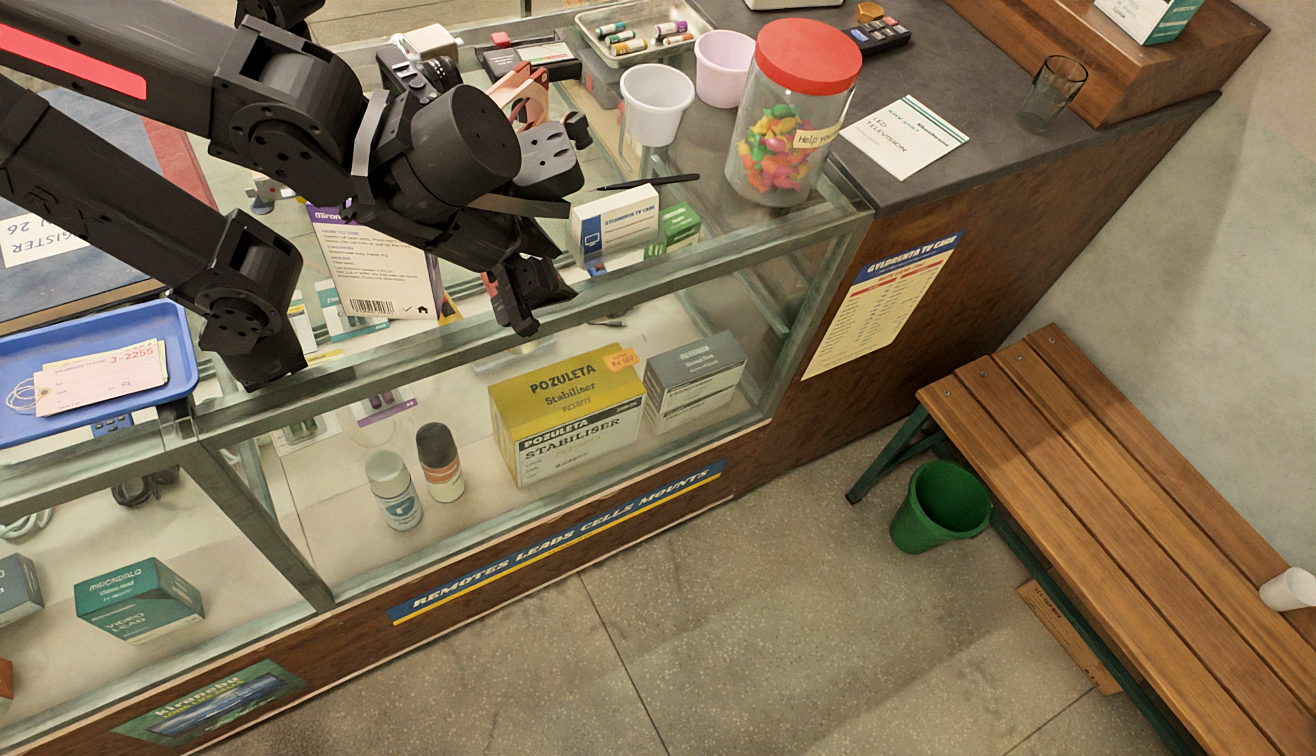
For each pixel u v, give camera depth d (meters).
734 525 1.620
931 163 0.927
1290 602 1.151
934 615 1.569
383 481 0.953
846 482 1.717
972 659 1.527
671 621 1.487
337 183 0.434
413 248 0.610
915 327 1.284
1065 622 1.530
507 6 2.573
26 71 0.383
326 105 0.417
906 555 1.636
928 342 1.390
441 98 0.433
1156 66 0.952
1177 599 1.176
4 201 0.675
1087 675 1.535
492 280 0.563
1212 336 1.266
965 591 1.608
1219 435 1.315
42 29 0.363
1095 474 1.297
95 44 0.371
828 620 1.532
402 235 0.488
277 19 0.755
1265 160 1.109
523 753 1.321
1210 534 1.253
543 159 0.502
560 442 1.090
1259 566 1.230
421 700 1.345
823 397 1.338
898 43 1.051
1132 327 1.389
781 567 1.581
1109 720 1.496
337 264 0.624
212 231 0.522
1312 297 1.117
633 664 1.431
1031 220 1.155
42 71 0.383
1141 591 1.183
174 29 0.392
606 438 1.156
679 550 1.571
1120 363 1.437
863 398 1.469
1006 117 1.006
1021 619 1.590
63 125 0.456
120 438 0.606
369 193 0.439
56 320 0.637
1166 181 1.243
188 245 0.503
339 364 0.672
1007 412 1.336
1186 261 1.260
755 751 1.375
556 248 0.642
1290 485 1.239
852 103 0.974
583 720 1.364
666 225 1.038
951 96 1.015
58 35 0.366
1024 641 1.564
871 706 1.448
